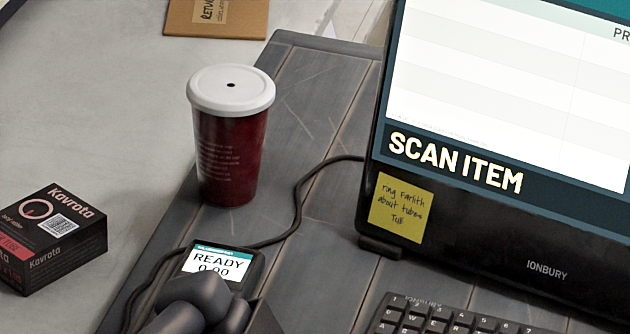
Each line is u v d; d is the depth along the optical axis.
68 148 1.982
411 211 1.754
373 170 1.754
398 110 1.718
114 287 1.785
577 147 1.666
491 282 1.773
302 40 2.125
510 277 1.743
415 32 1.682
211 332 1.364
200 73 1.769
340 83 2.054
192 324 1.334
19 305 1.740
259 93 1.755
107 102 2.073
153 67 2.153
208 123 1.745
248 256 1.706
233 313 1.373
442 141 1.713
